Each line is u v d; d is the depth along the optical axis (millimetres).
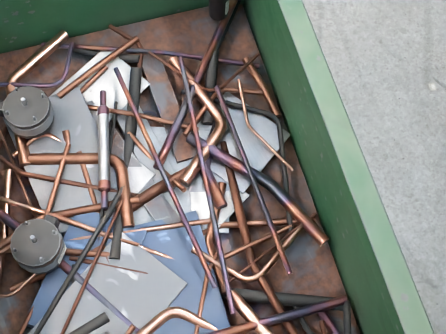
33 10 1420
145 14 1531
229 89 1442
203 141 1390
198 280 1302
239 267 1345
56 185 1349
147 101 1471
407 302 1045
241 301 1275
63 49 1513
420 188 1806
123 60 1477
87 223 1333
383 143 1850
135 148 1405
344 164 1124
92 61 1474
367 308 1234
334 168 1158
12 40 1484
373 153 1839
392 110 1887
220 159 1382
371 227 1086
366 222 1089
